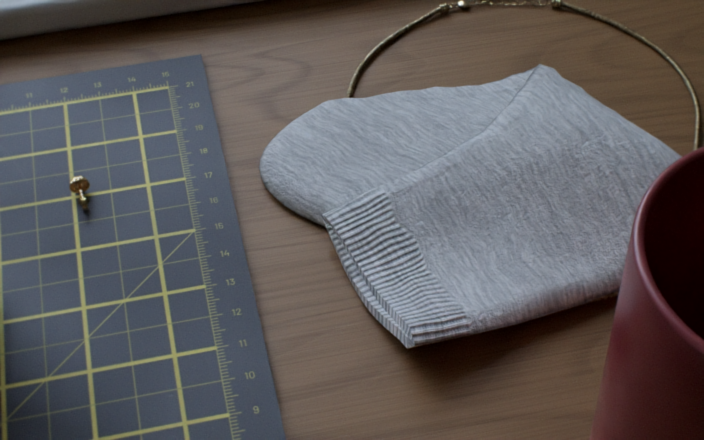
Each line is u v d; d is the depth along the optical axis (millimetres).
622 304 286
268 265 403
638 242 274
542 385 367
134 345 378
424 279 387
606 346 377
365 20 494
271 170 424
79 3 482
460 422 359
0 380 369
